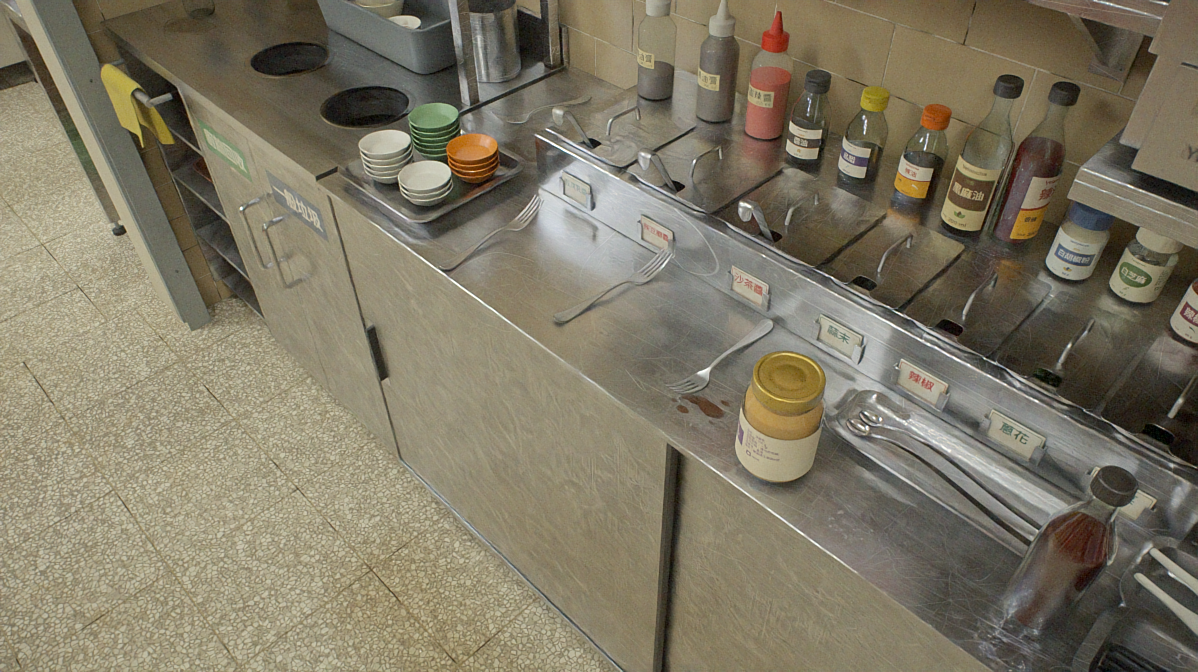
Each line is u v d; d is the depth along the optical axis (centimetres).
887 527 91.4
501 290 121.0
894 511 92.9
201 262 240.3
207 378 227.5
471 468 160.3
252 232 178.3
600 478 122.1
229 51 179.3
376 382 175.1
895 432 101.1
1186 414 89.0
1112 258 109.7
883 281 105.4
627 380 107.8
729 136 133.0
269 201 171.3
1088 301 103.5
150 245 225.1
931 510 93.0
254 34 185.5
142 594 180.4
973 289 104.1
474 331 128.3
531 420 129.5
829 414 101.2
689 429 101.8
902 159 116.2
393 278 141.2
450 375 144.4
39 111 336.5
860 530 91.2
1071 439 90.8
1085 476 91.1
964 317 100.4
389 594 180.0
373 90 167.6
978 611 84.2
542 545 153.3
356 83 168.1
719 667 129.2
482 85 167.1
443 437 163.1
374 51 178.3
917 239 111.6
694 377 107.6
